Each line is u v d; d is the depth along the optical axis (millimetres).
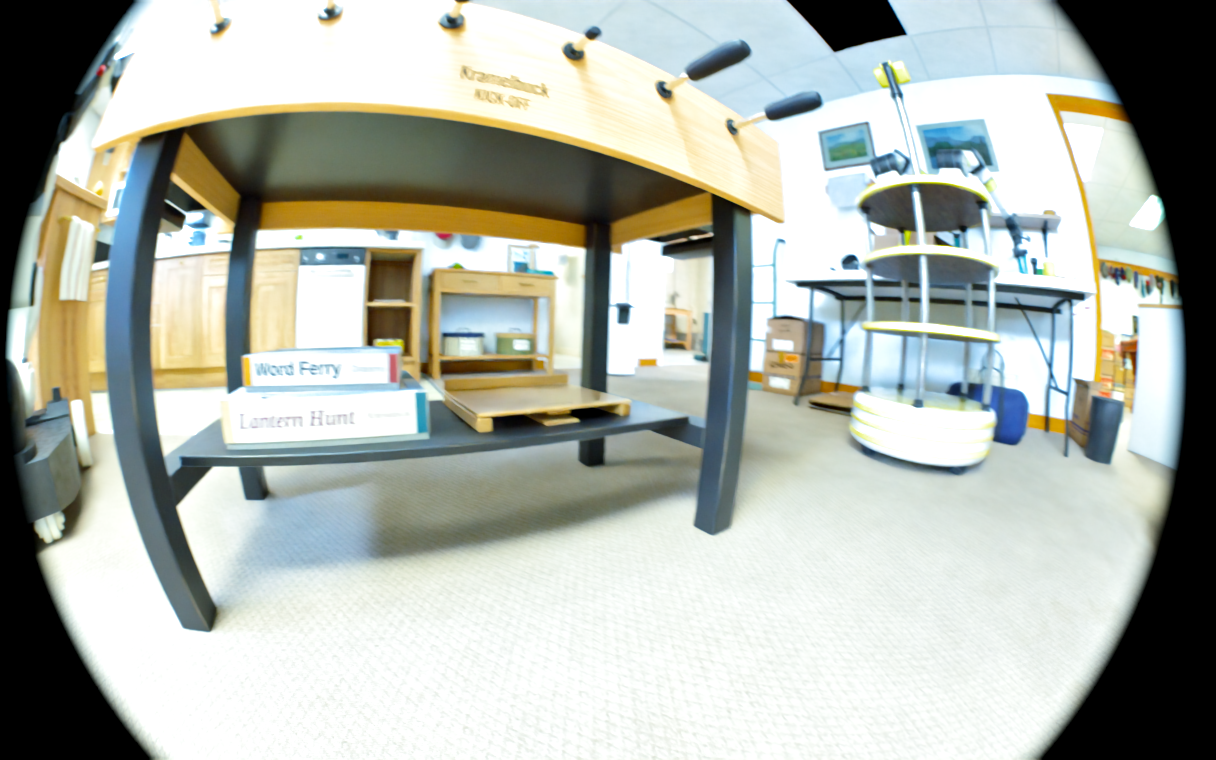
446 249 2825
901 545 499
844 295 2184
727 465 628
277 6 151
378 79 255
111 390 139
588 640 380
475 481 862
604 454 1030
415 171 570
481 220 841
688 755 205
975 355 1455
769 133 2610
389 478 814
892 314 1966
